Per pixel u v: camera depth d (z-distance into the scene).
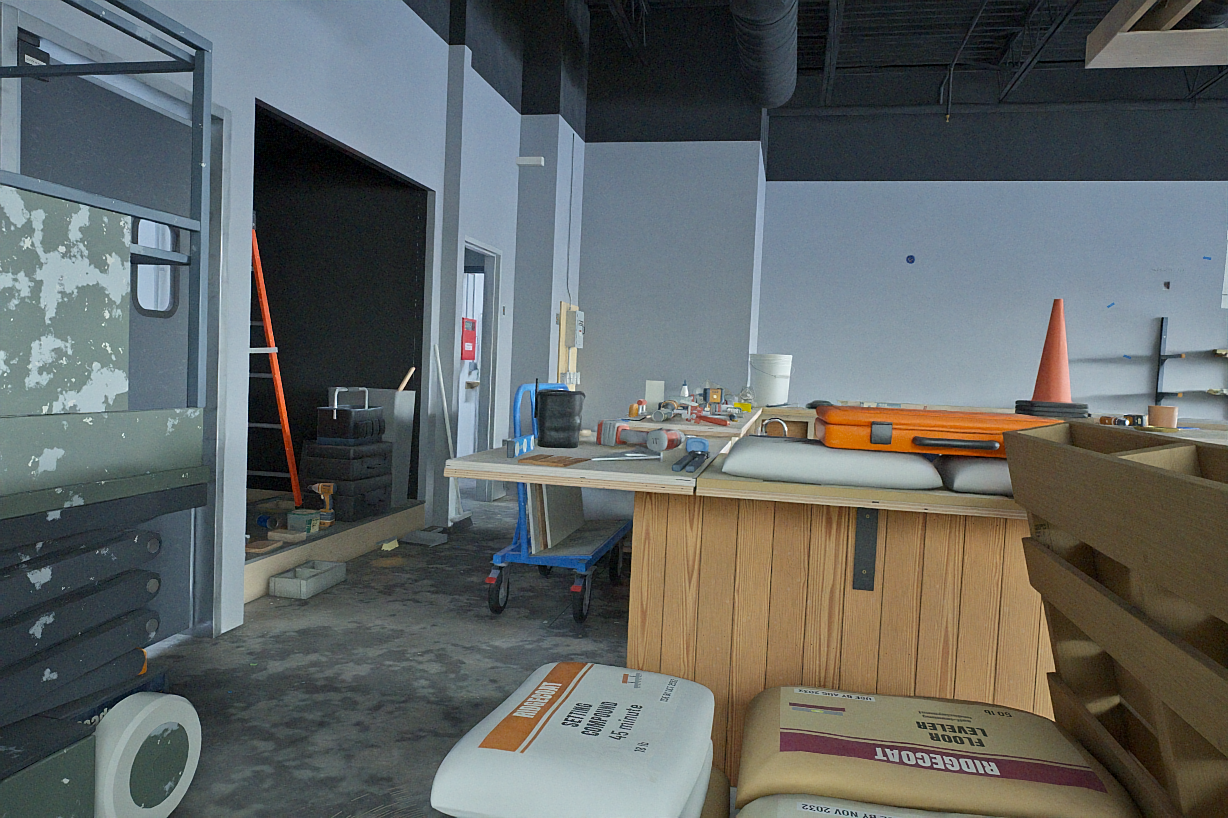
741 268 7.952
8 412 1.623
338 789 2.294
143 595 2.064
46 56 2.585
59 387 1.733
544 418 2.263
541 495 3.983
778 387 5.922
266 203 6.038
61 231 1.718
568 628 3.795
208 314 3.393
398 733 2.654
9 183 1.588
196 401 2.125
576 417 2.270
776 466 1.754
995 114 8.988
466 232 6.338
